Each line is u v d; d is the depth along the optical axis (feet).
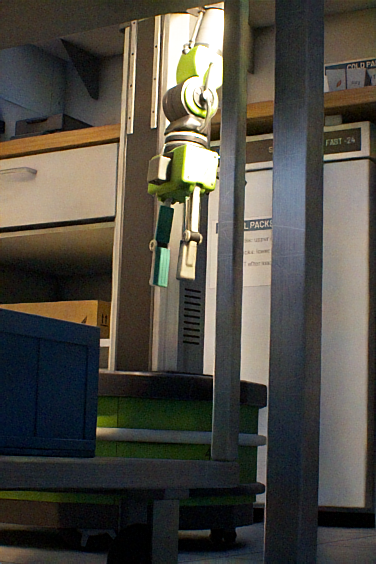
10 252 9.857
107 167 8.591
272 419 3.531
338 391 7.355
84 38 10.932
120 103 11.267
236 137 3.678
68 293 11.113
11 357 3.021
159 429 5.233
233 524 5.472
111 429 5.130
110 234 8.886
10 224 9.025
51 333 3.163
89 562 4.640
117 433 5.118
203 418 5.360
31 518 5.157
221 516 5.409
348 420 7.284
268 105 7.873
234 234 3.626
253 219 7.895
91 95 11.329
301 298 3.544
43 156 8.952
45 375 3.144
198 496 5.249
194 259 5.263
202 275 6.253
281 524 3.456
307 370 3.519
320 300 3.629
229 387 3.546
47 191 8.871
